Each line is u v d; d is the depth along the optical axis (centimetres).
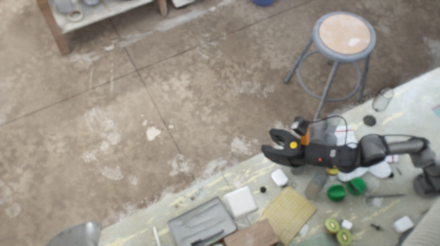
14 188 268.7
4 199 265.3
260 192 170.9
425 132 183.9
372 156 120.7
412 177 174.0
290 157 128.5
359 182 169.8
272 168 175.8
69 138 285.6
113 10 311.1
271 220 164.9
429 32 329.7
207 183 172.7
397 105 190.4
